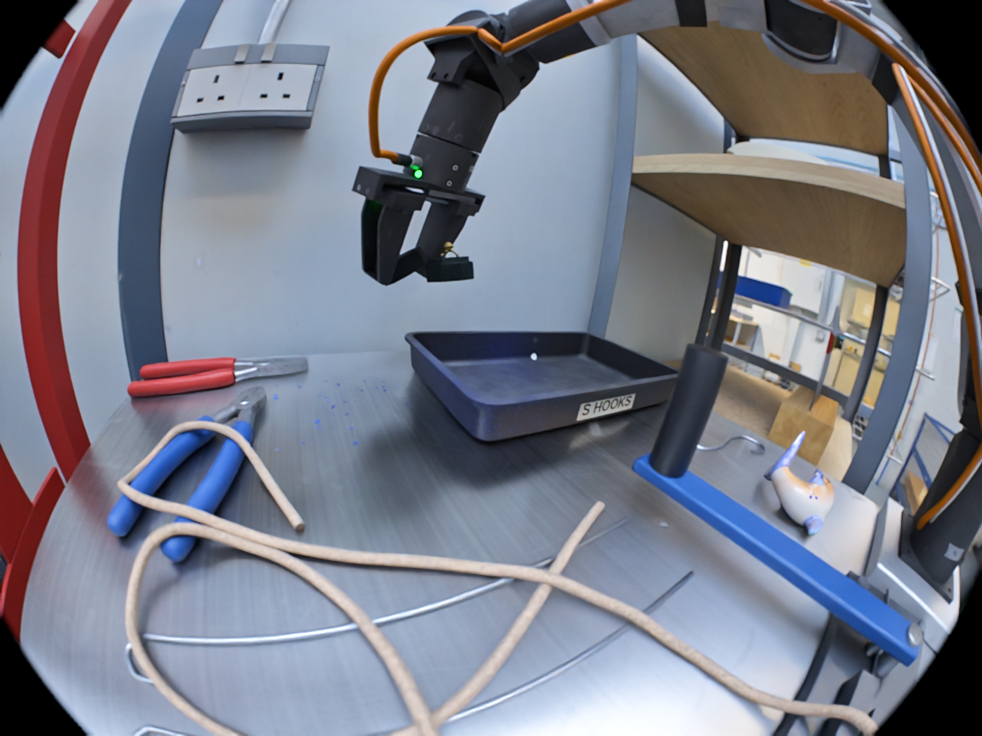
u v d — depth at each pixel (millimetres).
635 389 273
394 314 385
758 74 305
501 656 81
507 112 351
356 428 212
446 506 157
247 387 236
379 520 141
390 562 115
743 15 80
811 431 286
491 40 154
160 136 176
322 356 326
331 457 178
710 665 66
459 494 167
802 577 73
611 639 88
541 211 427
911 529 67
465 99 203
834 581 62
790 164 209
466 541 137
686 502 131
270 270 300
